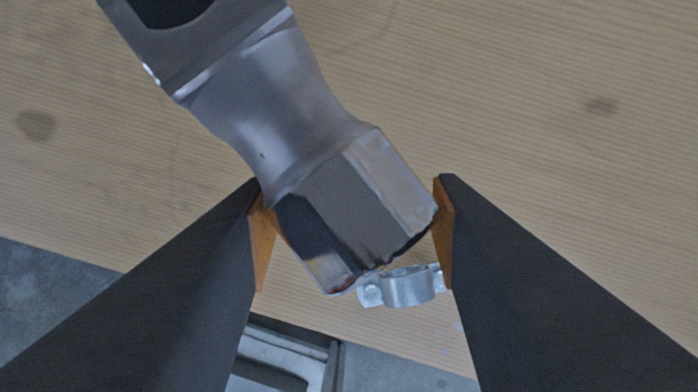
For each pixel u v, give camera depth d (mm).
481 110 413
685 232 410
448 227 95
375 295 376
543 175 412
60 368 52
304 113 92
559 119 412
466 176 413
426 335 414
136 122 418
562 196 412
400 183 93
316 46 415
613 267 411
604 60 411
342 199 88
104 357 53
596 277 411
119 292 66
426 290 359
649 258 410
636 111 411
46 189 419
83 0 419
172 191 418
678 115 410
